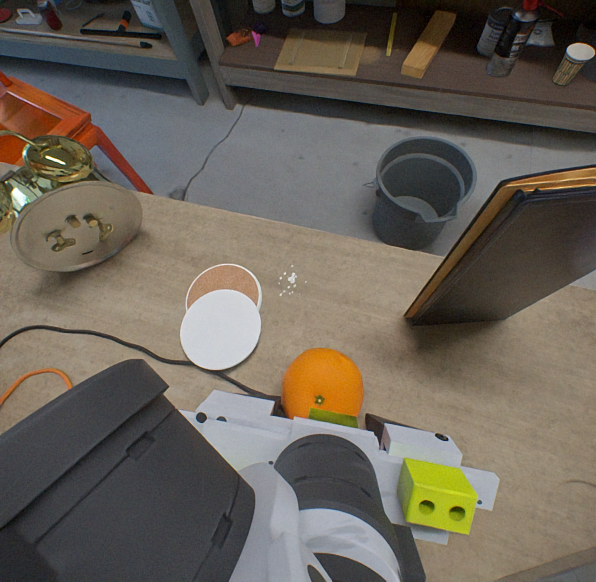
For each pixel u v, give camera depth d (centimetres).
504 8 121.2
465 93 124.1
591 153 136.9
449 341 29.3
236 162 153.1
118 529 5.6
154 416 7.3
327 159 148.8
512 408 26.8
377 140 150.3
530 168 136.9
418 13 143.6
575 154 137.5
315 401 24.1
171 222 37.2
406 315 29.7
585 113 117.9
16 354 32.7
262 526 6.8
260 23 148.8
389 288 31.7
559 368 27.6
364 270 32.7
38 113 110.2
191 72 154.6
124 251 36.2
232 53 144.8
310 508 11.6
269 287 32.9
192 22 156.8
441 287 21.7
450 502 14.4
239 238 35.5
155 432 7.0
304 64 137.0
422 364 28.7
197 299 32.5
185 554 6.0
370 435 16.7
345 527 10.9
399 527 13.8
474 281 20.0
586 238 15.4
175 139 162.6
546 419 26.2
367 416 26.1
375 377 28.7
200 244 35.7
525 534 23.6
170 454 6.9
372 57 135.3
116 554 5.4
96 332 32.4
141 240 36.6
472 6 140.5
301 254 34.0
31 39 163.9
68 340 32.7
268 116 162.8
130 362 7.7
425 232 113.6
